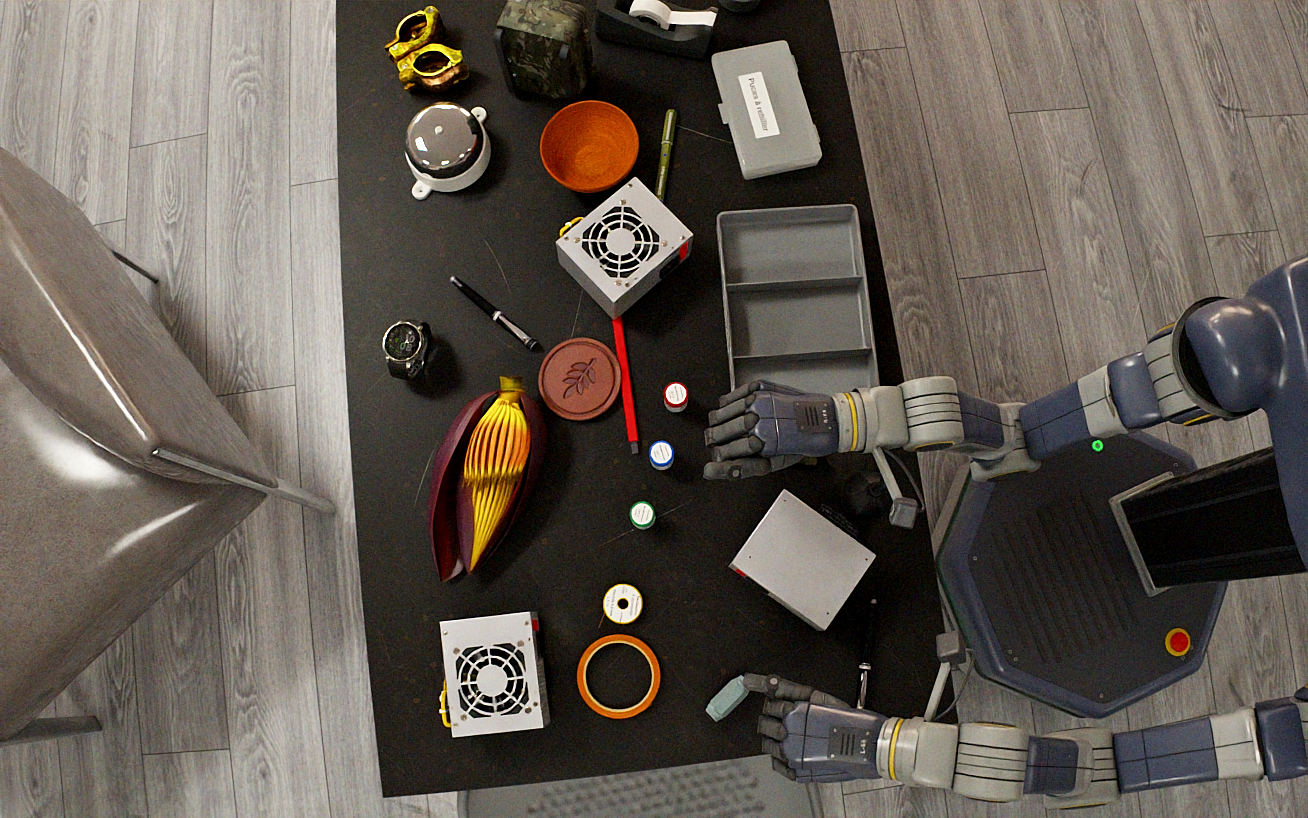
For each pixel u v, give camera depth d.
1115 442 1.693
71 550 1.418
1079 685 1.612
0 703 1.417
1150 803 1.808
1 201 1.280
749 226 1.244
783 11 1.309
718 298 1.229
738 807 1.363
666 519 1.176
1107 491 1.676
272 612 1.875
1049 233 2.034
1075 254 2.026
